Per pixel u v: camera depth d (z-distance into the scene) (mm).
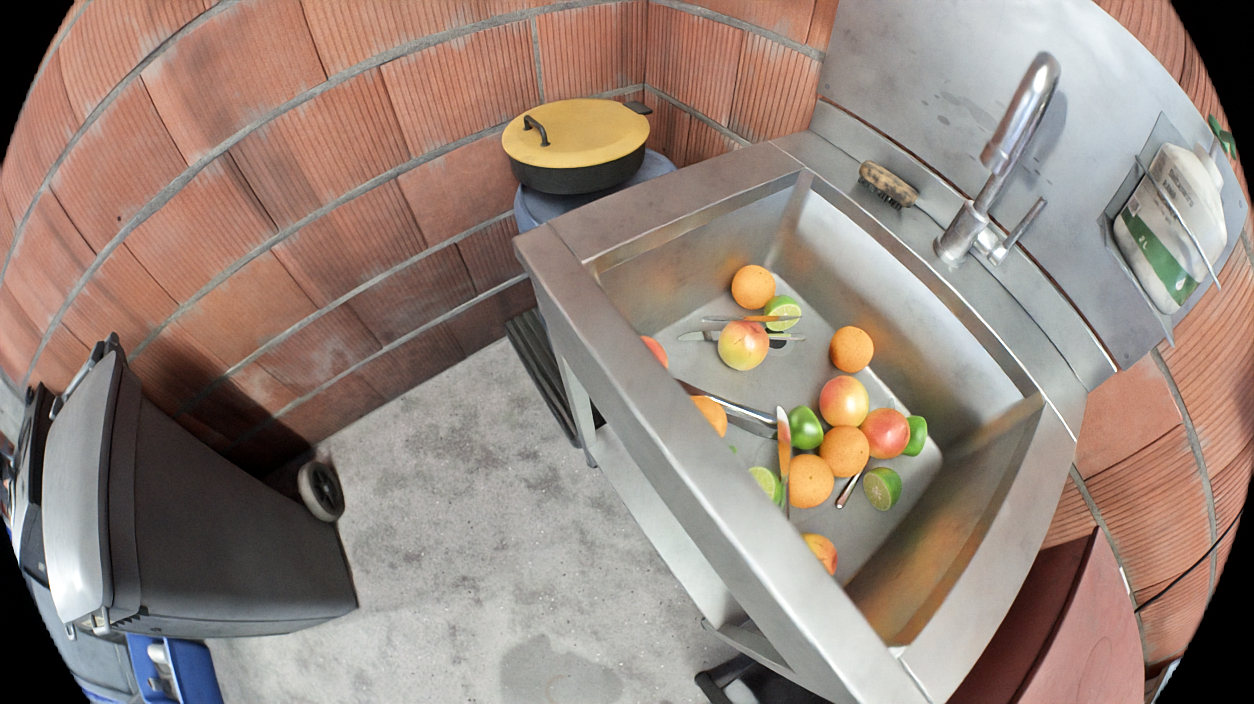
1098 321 278
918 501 467
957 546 274
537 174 645
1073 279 301
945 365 453
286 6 353
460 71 659
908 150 468
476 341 1317
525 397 1283
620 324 367
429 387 1298
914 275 445
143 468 338
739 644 574
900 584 308
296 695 662
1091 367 295
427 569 973
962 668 179
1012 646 196
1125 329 237
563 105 728
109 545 182
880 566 388
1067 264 304
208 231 516
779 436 499
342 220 733
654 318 595
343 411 1135
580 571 994
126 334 448
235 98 402
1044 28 182
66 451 181
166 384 600
